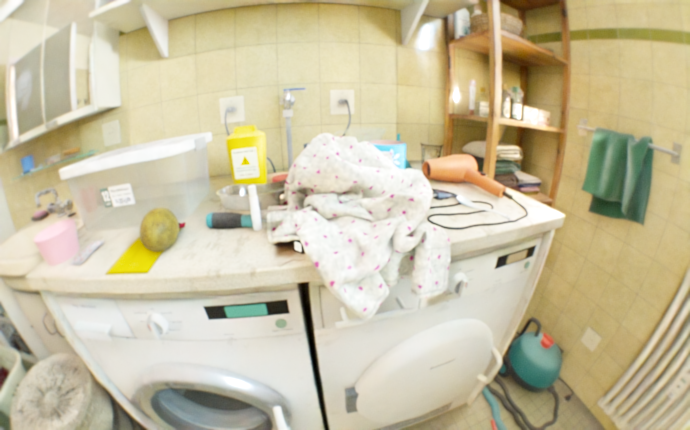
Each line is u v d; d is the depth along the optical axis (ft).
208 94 2.503
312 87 2.757
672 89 0.935
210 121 2.618
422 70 2.943
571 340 2.611
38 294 1.542
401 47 2.784
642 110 1.432
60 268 0.934
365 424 2.220
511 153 2.856
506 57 2.873
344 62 2.726
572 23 2.028
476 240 1.369
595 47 1.828
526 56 2.562
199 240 1.372
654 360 1.005
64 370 1.364
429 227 1.311
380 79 2.885
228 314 1.298
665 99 1.070
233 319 1.322
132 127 2.362
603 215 2.133
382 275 1.246
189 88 2.417
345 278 1.095
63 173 1.140
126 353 1.266
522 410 2.393
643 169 1.475
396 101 3.026
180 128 2.549
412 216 1.292
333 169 1.359
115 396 1.336
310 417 1.928
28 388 0.841
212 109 2.576
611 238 2.101
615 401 1.352
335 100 2.842
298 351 1.537
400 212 1.344
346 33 2.599
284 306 1.358
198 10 2.038
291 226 1.338
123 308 1.135
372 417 1.883
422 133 3.252
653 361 1.014
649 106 1.319
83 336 1.036
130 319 1.171
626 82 1.551
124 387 1.384
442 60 2.941
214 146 2.730
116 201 1.400
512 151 2.822
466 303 1.756
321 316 1.479
